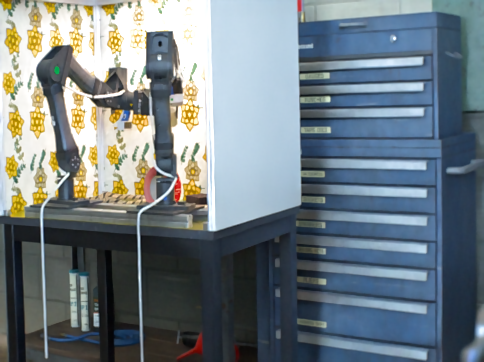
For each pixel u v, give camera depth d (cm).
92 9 349.5
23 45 316.6
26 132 318.6
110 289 352.2
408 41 304.3
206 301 256.5
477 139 333.1
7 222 305.1
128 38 342.0
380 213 308.5
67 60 292.5
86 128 347.2
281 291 300.5
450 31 311.3
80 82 300.2
